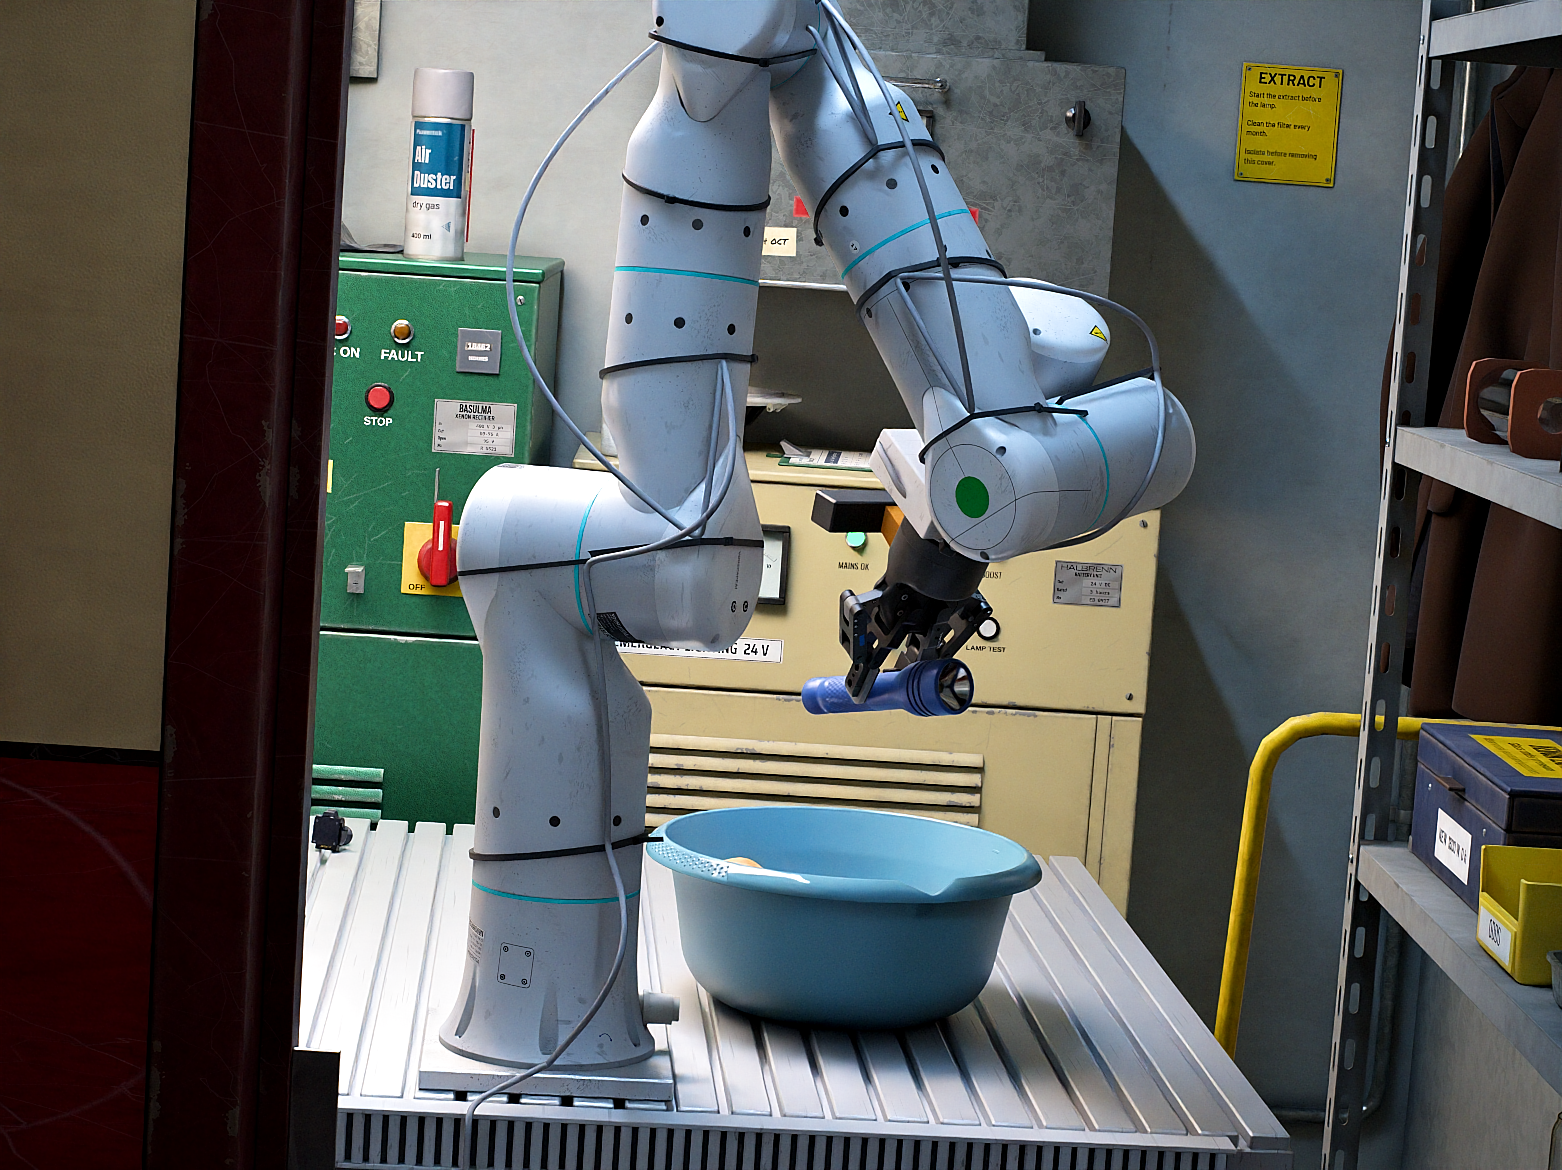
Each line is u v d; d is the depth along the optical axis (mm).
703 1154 2393
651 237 2391
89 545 1203
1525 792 2563
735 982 2653
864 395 4057
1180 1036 2727
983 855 2815
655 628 2399
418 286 3512
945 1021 2728
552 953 2437
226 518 1201
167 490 1201
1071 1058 2630
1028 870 2687
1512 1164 3650
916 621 2635
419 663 3557
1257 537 4089
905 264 2394
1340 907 4145
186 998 1221
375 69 3978
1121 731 3707
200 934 1218
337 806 3573
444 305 3515
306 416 1247
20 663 1207
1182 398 4068
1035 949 3015
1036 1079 2560
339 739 3565
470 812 3577
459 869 3182
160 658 1208
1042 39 4014
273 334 1194
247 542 1202
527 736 2424
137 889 1218
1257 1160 2450
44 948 1219
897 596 2619
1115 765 3711
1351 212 4047
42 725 1210
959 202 2426
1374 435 4079
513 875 2438
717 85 2369
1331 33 4021
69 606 1205
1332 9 4018
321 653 3554
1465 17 2698
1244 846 3079
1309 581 4097
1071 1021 2801
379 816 3572
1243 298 4055
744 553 2427
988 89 3662
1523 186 3576
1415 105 2858
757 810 2861
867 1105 2455
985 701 3699
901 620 2634
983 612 2676
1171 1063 2635
